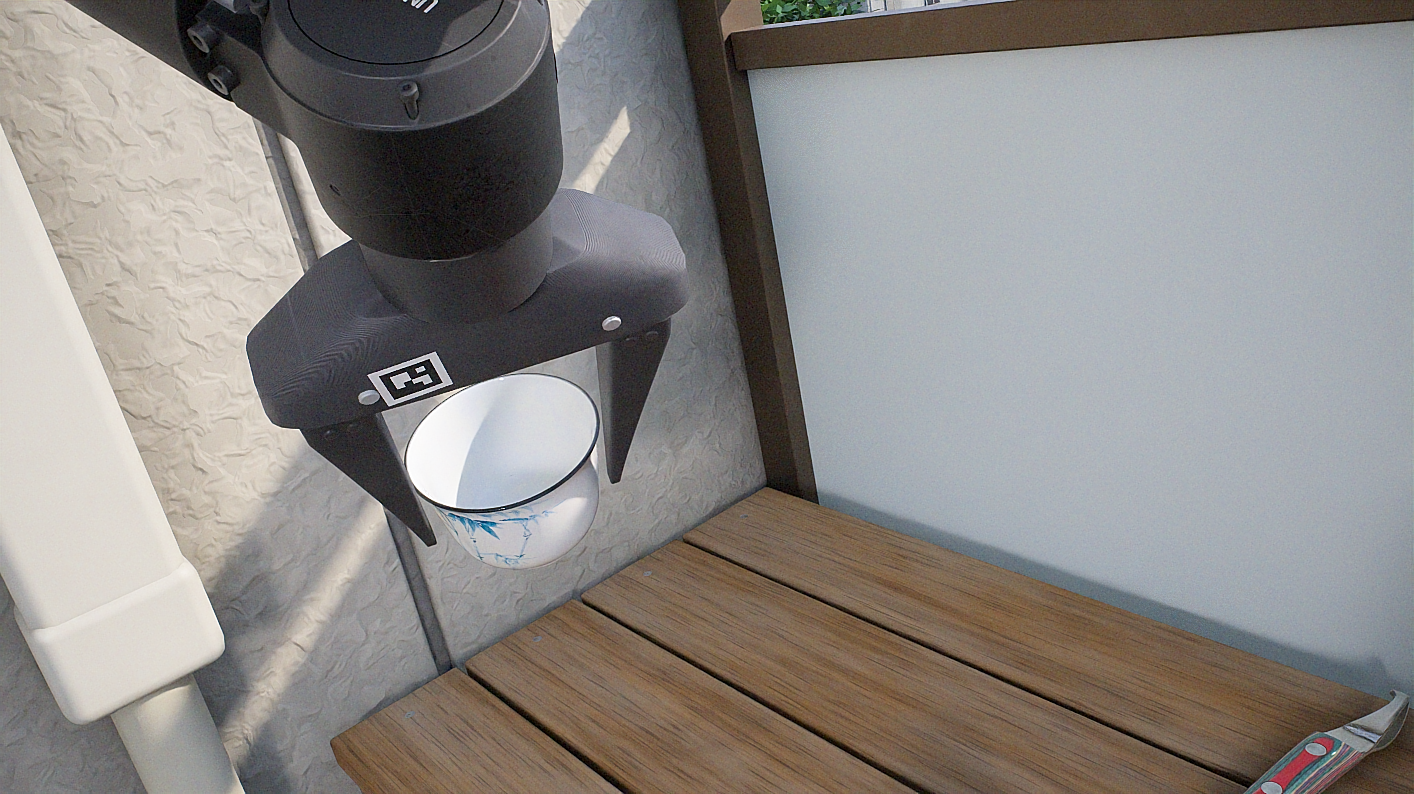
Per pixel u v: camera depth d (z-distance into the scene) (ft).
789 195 2.487
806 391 2.709
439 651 2.383
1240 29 1.587
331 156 0.734
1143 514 2.083
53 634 1.682
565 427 1.577
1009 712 1.830
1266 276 1.730
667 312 1.098
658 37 2.446
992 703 1.858
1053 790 1.654
